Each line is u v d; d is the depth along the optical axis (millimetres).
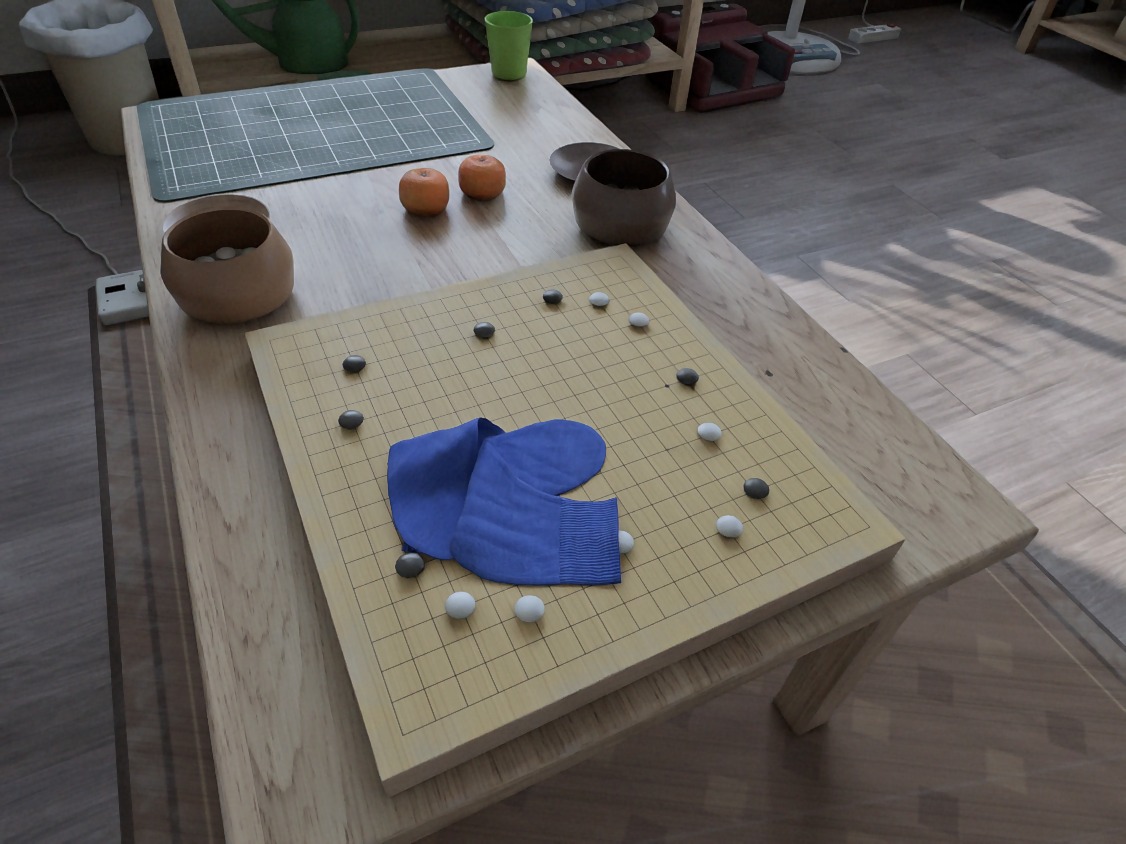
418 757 447
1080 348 1554
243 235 800
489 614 516
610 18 1937
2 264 1547
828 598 575
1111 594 1134
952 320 1596
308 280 818
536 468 606
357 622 506
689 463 623
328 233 884
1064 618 1094
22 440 1224
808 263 1718
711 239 922
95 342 1392
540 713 477
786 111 2299
